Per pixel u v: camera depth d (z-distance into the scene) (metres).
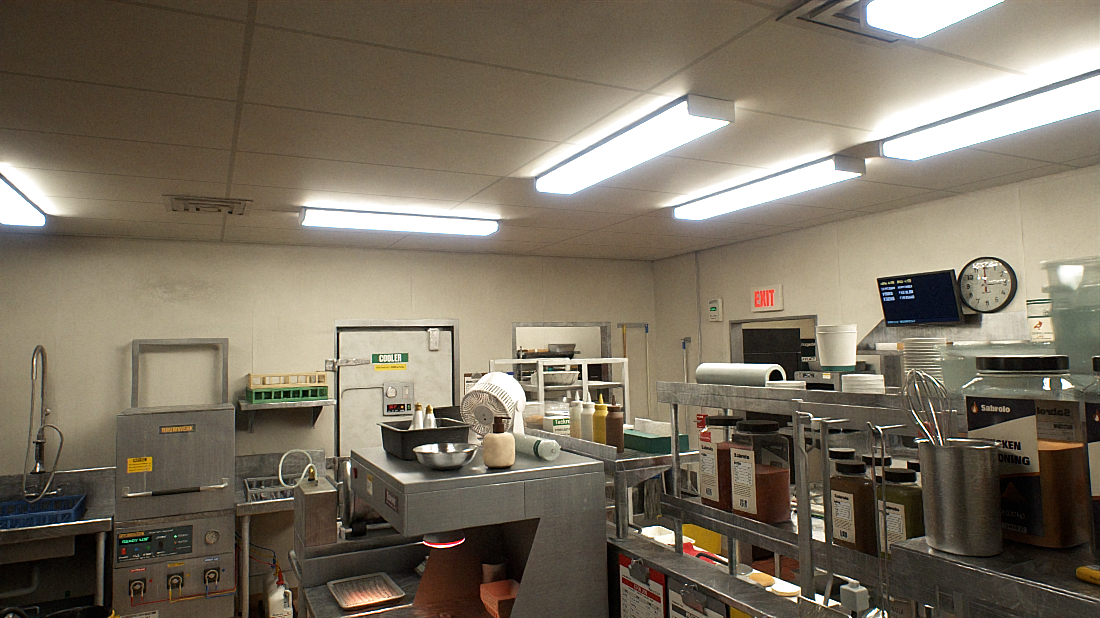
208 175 3.239
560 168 3.169
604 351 6.592
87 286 4.729
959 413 1.280
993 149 3.113
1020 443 0.956
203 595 4.285
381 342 5.596
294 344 5.298
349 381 5.461
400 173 3.286
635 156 2.816
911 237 4.340
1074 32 1.932
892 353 4.128
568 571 2.019
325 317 5.415
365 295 5.566
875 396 1.437
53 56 1.930
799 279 5.157
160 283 4.926
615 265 6.650
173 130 2.584
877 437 4.546
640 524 6.510
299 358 5.307
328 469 5.342
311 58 1.983
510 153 2.994
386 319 5.627
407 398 5.631
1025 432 0.951
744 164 3.271
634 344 6.682
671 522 5.662
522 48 1.950
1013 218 3.791
